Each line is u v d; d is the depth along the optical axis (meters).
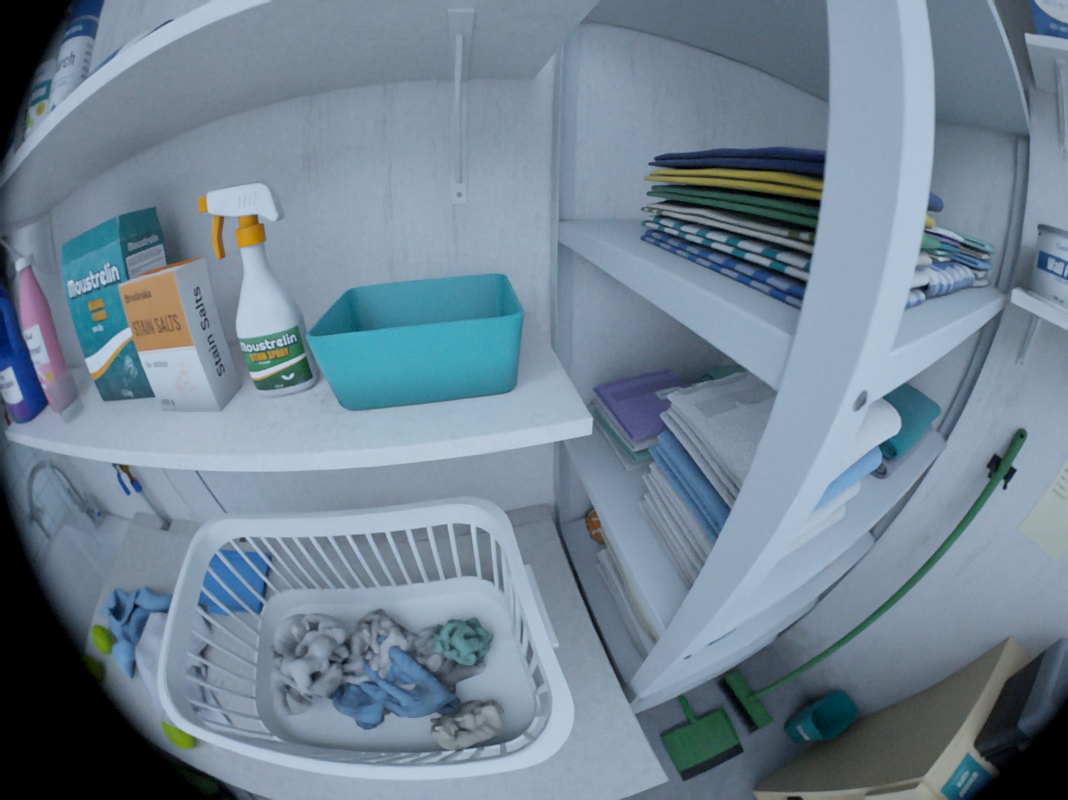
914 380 0.578
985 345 0.400
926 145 0.077
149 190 0.225
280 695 0.174
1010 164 0.294
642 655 0.451
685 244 0.276
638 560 0.347
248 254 0.233
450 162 0.411
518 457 0.642
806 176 0.162
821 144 0.610
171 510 0.374
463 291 0.409
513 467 0.648
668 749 0.569
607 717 0.303
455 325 0.277
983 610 0.266
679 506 0.331
